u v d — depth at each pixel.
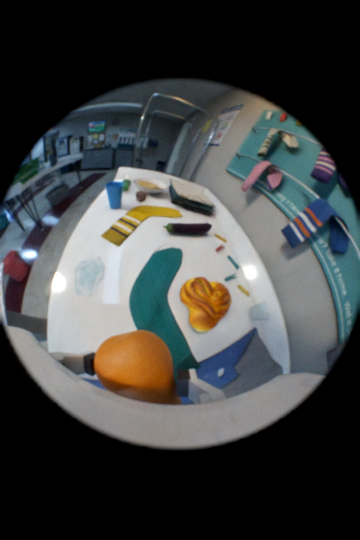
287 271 0.284
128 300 0.198
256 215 0.413
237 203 0.518
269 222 0.352
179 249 0.324
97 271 0.199
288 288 0.273
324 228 0.117
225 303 0.222
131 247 0.268
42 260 0.585
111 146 1.845
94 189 1.558
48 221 0.789
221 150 0.526
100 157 1.857
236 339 0.230
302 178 0.136
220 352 0.193
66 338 0.098
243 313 0.288
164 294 0.229
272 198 0.300
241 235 0.446
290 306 0.251
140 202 0.399
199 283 0.230
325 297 0.117
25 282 0.350
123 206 0.347
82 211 1.159
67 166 1.431
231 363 0.180
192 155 0.994
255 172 0.284
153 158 2.818
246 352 0.201
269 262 0.367
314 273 0.173
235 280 0.354
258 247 0.422
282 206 0.265
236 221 0.497
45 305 0.444
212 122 0.475
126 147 1.976
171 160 2.221
